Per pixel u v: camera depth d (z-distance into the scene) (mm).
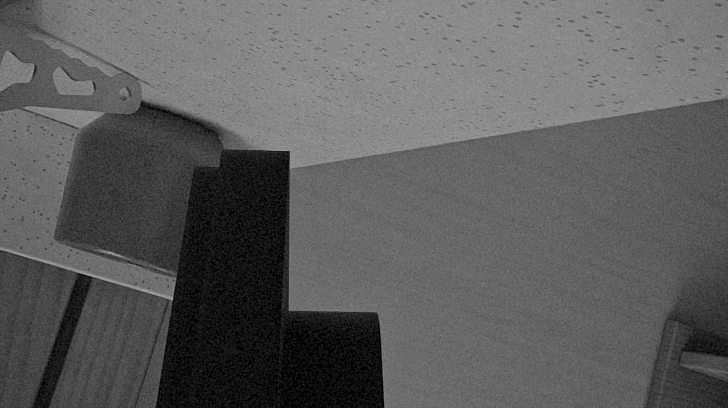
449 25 195
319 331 66
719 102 718
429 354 597
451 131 275
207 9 229
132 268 477
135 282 477
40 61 294
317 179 564
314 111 298
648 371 680
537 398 634
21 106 291
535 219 637
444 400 601
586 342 654
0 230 449
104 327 479
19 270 462
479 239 616
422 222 596
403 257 589
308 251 560
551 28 181
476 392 612
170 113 364
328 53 236
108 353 480
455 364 605
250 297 58
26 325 463
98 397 477
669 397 670
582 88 209
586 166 657
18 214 453
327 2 202
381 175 584
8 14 288
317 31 222
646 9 162
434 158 601
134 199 347
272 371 54
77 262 465
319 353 65
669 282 691
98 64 319
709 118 712
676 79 188
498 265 622
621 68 191
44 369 467
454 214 607
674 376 672
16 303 461
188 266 61
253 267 59
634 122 678
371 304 579
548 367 639
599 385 659
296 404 61
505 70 212
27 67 358
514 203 629
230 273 59
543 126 245
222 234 61
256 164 66
